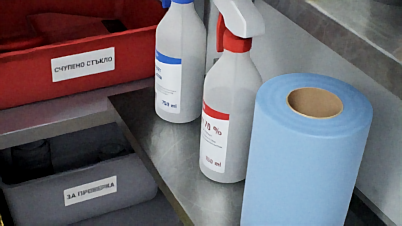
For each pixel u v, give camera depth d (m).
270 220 0.670
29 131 1.010
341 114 0.621
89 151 1.523
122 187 1.312
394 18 0.474
